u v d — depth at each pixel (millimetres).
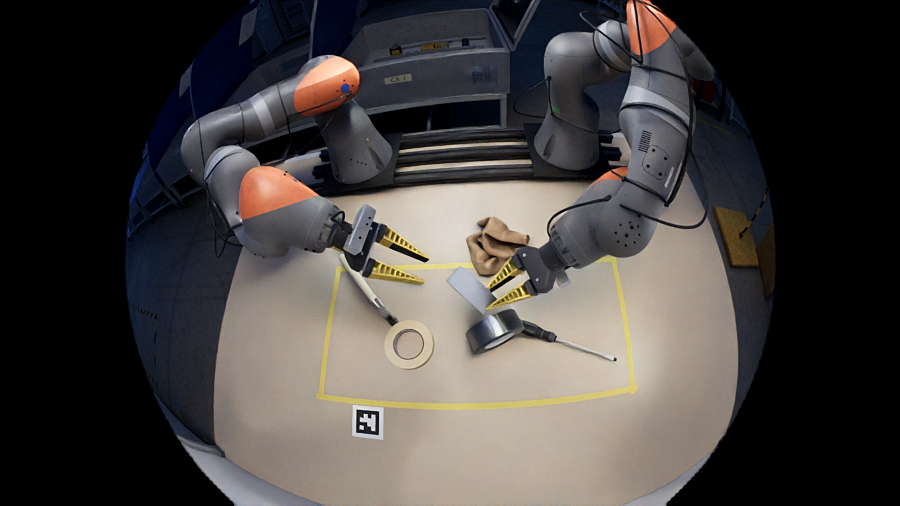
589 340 699
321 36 1292
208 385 1428
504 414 647
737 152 1826
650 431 552
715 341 613
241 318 852
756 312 1139
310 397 712
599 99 2220
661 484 448
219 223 2109
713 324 638
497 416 647
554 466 565
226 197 467
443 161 1027
